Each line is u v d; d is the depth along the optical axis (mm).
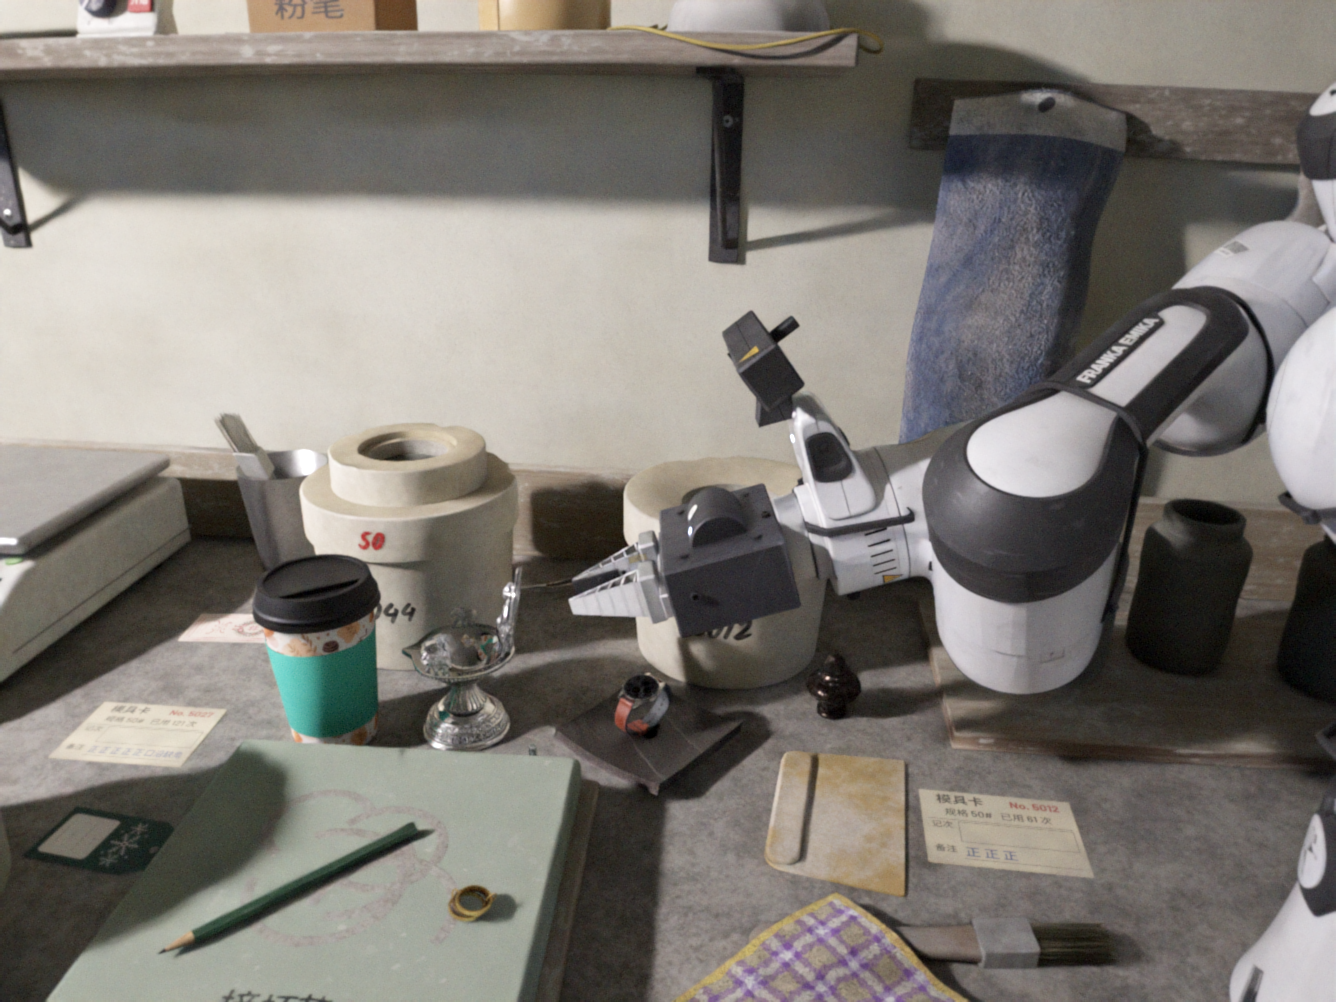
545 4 705
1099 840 640
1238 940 559
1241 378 557
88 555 864
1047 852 628
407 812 598
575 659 847
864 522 579
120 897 577
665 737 728
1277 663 825
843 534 581
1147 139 830
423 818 594
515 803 609
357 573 700
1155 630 799
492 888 541
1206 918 575
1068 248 824
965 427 504
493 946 503
